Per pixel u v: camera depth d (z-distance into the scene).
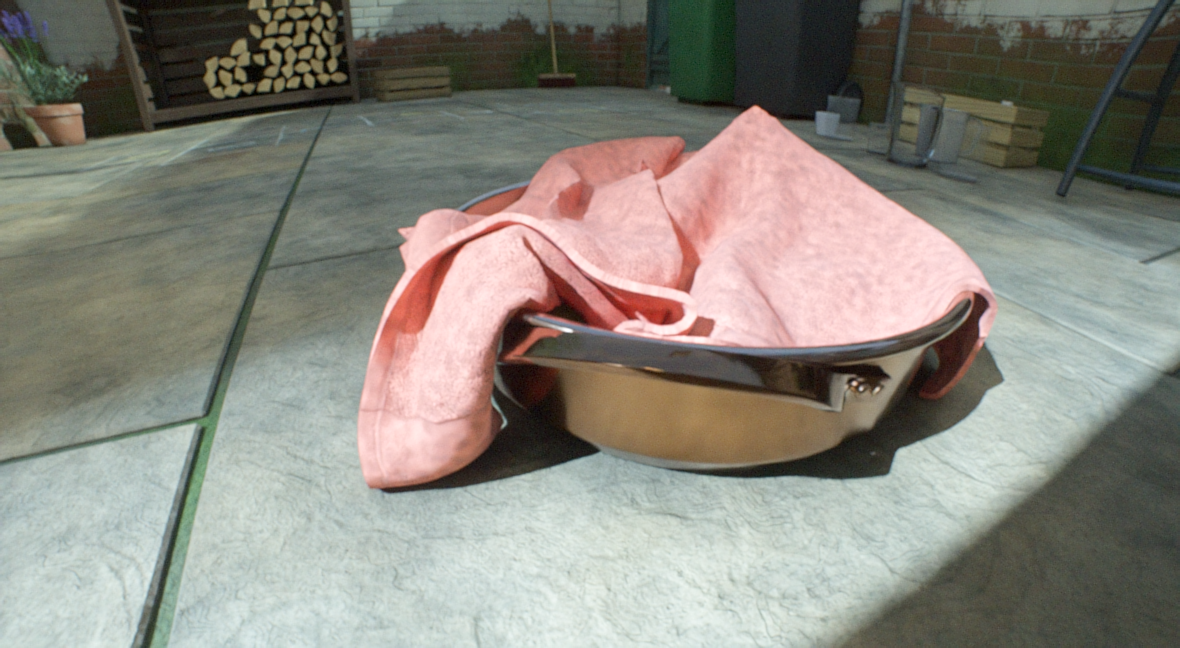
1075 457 0.285
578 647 0.196
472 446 0.253
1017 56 1.601
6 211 0.909
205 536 0.231
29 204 0.970
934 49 1.899
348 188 0.905
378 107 2.739
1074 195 1.158
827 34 1.995
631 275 0.299
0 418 0.301
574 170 0.428
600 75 4.355
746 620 0.206
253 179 1.040
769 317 0.262
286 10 2.821
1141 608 0.192
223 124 2.611
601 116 1.986
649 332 0.223
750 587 0.221
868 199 0.385
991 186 1.127
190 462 0.280
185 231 0.704
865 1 2.130
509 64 3.998
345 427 0.315
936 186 1.052
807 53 2.000
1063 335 0.437
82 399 0.325
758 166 0.404
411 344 0.255
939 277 0.294
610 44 4.262
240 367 0.373
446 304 0.246
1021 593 0.204
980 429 0.315
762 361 0.187
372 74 3.591
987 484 0.270
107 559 0.210
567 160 0.455
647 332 0.224
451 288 0.246
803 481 0.280
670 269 0.310
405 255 0.307
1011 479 0.272
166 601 0.201
